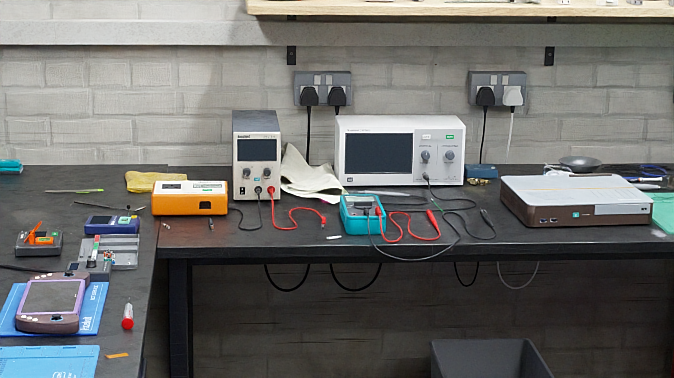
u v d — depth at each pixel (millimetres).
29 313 2180
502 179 2999
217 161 3315
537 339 3538
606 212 2822
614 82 3358
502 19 3285
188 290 3319
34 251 2554
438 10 2960
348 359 3501
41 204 2923
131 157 3292
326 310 3455
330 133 3325
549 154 3395
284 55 3258
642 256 2816
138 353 2094
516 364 3292
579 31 3272
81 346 2104
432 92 3321
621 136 3401
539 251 2715
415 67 3298
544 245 2713
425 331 3499
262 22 3190
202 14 3210
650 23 3297
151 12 3196
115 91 3243
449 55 3297
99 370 2025
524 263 3473
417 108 3329
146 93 3251
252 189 2958
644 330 3559
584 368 3574
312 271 3421
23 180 3121
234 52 3244
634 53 3342
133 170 3233
